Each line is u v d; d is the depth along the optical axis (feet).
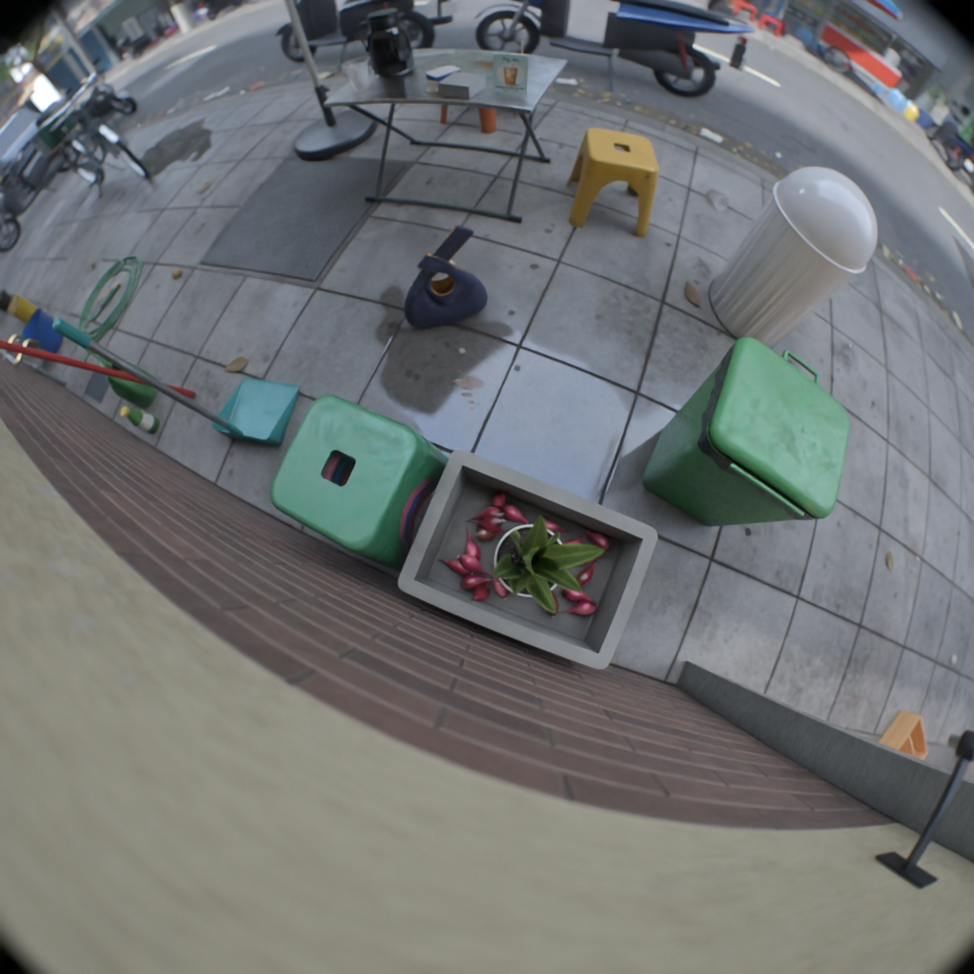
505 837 0.640
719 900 0.474
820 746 1.535
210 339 4.367
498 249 4.422
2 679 0.259
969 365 4.198
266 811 0.453
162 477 2.724
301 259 4.498
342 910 0.324
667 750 1.514
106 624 0.632
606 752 1.318
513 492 3.042
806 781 1.343
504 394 4.133
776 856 0.644
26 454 1.076
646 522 3.911
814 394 2.267
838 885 0.441
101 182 5.434
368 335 4.273
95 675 0.467
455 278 3.584
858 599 3.690
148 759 0.393
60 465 1.307
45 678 0.351
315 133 4.708
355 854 0.452
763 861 0.624
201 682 0.699
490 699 1.531
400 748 0.874
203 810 0.375
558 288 4.317
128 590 0.844
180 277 4.599
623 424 4.061
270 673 0.940
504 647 2.741
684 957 0.314
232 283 4.498
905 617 3.602
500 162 4.708
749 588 3.779
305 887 0.338
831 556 3.789
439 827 0.611
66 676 0.400
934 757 3.122
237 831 0.376
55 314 4.792
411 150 4.810
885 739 3.236
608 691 2.457
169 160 5.364
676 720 2.166
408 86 2.829
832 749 1.432
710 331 4.218
